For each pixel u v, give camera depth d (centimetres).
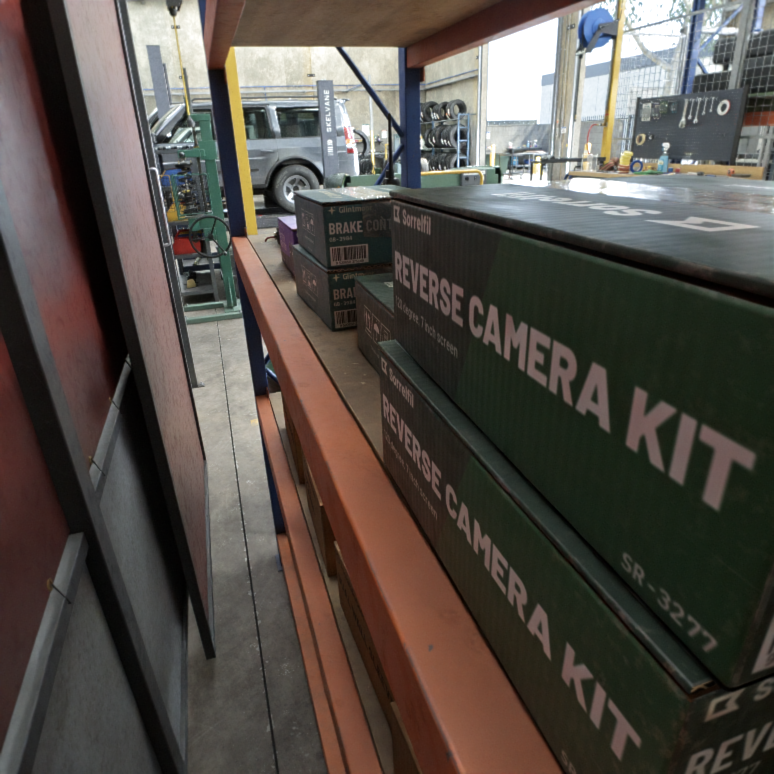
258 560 177.9
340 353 54.5
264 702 131.6
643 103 546.6
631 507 13.1
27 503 54.4
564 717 16.9
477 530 21.4
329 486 36.1
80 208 98.9
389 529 29.6
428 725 20.7
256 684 136.2
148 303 132.5
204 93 1901.9
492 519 19.8
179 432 153.4
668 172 508.0
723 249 11.2
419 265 25.5
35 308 59.3
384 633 26.1
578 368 14.4
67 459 63.3
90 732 59.9
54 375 62.2
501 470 19.3
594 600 14.3
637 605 13.4
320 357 53.8
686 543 11.5
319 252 60.7
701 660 11.5
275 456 119.3
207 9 83.7
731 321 9.6
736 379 9.7
